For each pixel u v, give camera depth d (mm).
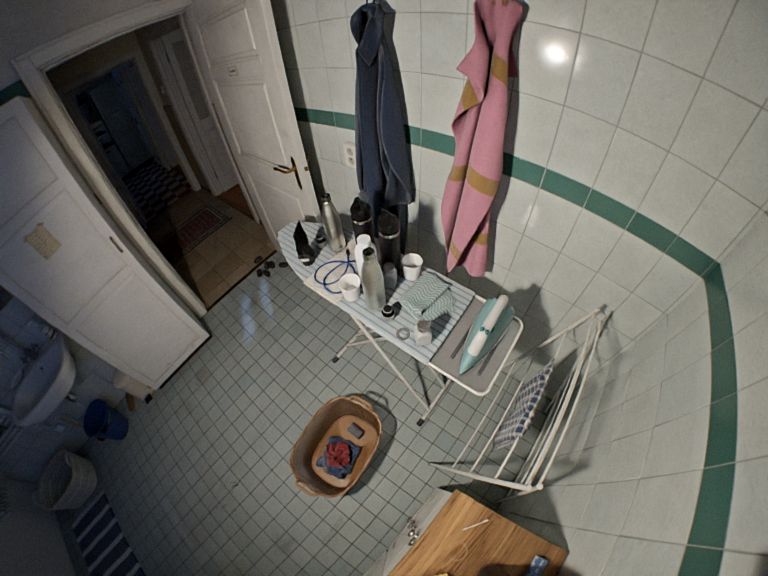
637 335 848
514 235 988
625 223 659
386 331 917
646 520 337
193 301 1929
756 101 226
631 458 529
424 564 524
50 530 816
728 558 139
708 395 366
